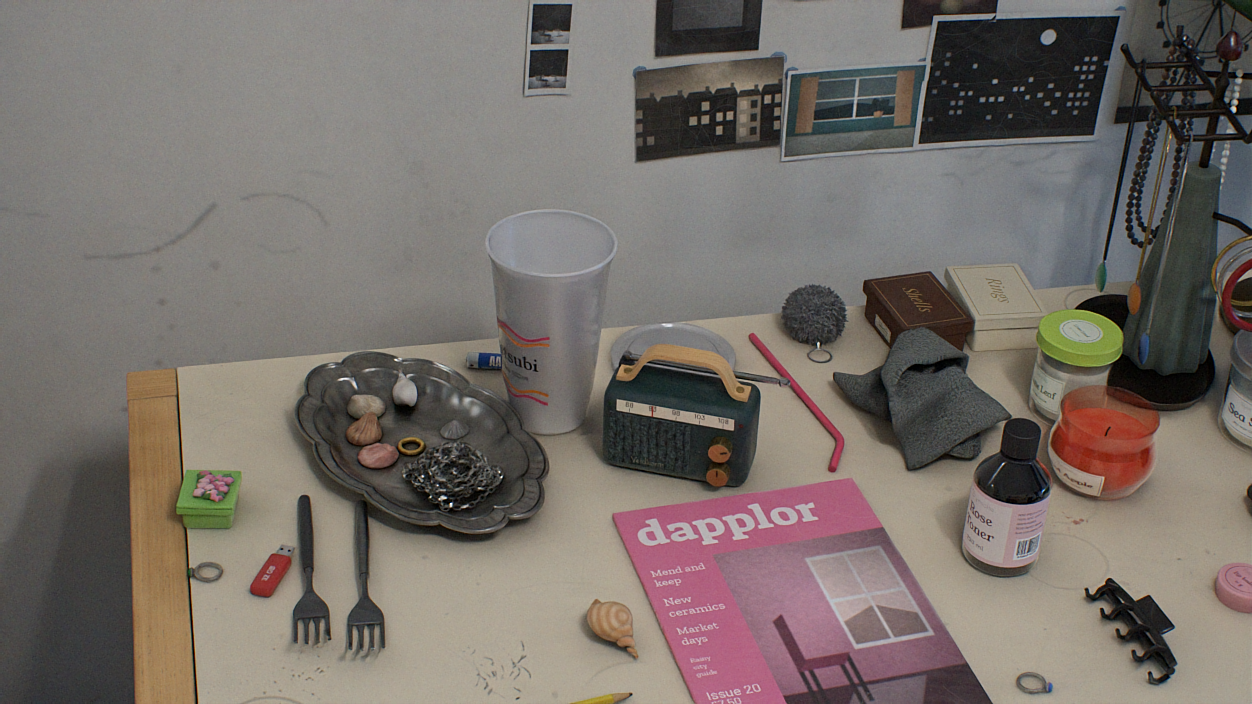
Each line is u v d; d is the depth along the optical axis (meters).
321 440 1.643
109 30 1.730
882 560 1.553
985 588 1.540
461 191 1.901
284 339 1.948
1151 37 1.982
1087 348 1.685
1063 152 2.040
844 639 1.473
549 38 1.830
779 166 1.969
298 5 1.758
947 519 1.613
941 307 1.821
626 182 1.939
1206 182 1.712
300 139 1.831
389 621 1.479
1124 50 1.731
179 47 1.754
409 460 1.645
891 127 1.970
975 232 2.071
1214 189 1.718
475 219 1.922
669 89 1.890
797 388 1.756
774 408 1.739
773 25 1.879
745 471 1.625
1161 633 1.471
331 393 1.708
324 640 1.458
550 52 1.838
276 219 1.872
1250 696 1.446
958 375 1.680
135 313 1.893
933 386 1.664
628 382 1.622
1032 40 1.951
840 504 1.613
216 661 1.433
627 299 2.016
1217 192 1.723
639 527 1.578
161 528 1.561
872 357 1.816
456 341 1.996
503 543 1.563
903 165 2.003
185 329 1.916
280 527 1.569
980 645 1.483
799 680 1.433
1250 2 1.641
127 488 2.003
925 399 1.661
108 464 1.982
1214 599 1.539
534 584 1.522
